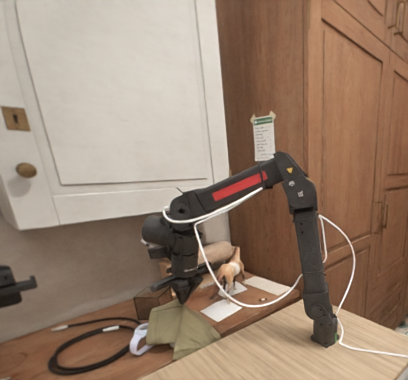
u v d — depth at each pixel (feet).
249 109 3.277
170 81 2.455
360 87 3.525
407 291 7.320
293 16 2.637
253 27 2.949
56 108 1.904
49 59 1.833
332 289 3.940
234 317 2.792
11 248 2.329
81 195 2.096
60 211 2.015
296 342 2.233
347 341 2.247
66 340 2.407
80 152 2.050
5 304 1.279
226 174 3.100
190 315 2.250
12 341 2.388
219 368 1.941
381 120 4.166
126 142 2.273
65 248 2.617
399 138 4.891
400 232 5.912
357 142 3.726
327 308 2.068
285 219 3.369
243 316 2.812
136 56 2.218
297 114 2.888
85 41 1.959
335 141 3.302
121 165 2.275
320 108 2.980
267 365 1.974
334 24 2.868
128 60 2.181
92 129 2.081
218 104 2.859
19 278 2.403
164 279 2.011
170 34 2.385
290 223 3.335
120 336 2.467
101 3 1.988
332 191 3.456
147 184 2.477
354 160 3.752
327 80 2.962
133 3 2.138
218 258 3.589
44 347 2.313
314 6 2.586
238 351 2.120
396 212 5.477
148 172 2.451
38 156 1.872
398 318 7.081
